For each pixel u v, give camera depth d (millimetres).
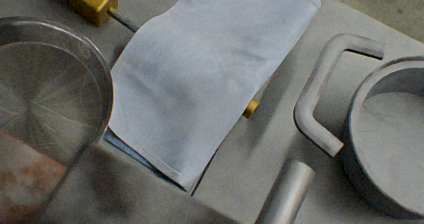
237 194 569
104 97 560
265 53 596
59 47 581
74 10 608
